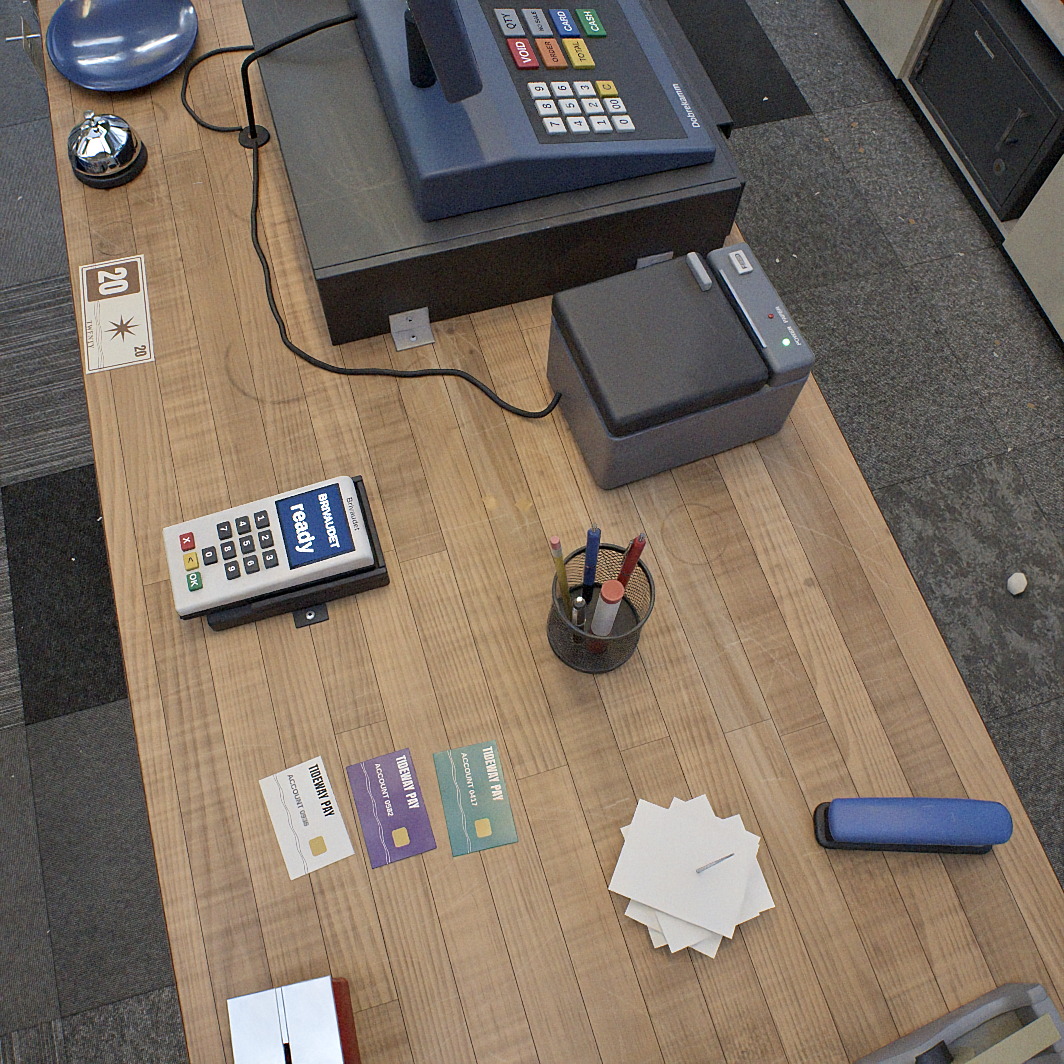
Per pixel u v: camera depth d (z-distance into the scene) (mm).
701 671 850
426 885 771
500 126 883
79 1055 1511
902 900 777
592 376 818
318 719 823
